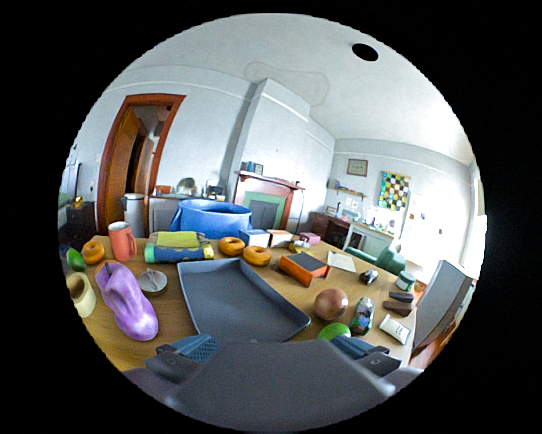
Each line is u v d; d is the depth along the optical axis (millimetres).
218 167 1791
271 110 1596
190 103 1163
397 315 211
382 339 148
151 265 261
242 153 1630
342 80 972
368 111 1425
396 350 98
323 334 154
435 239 1230
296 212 2979
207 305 218
